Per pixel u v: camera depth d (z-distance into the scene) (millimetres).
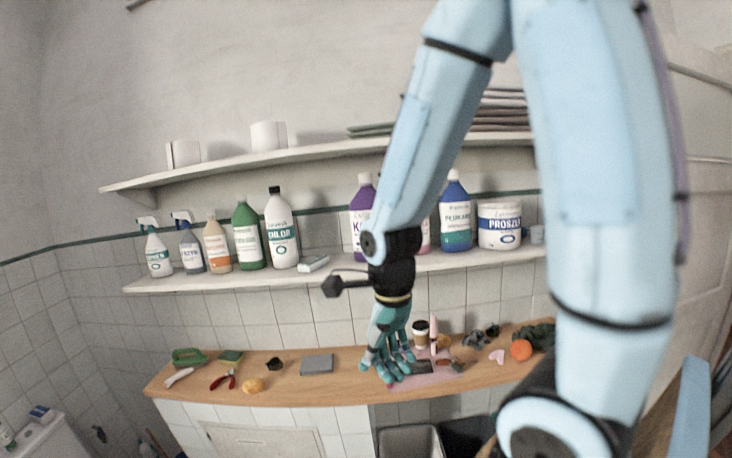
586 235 140
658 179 109
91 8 699
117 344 1056
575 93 125
